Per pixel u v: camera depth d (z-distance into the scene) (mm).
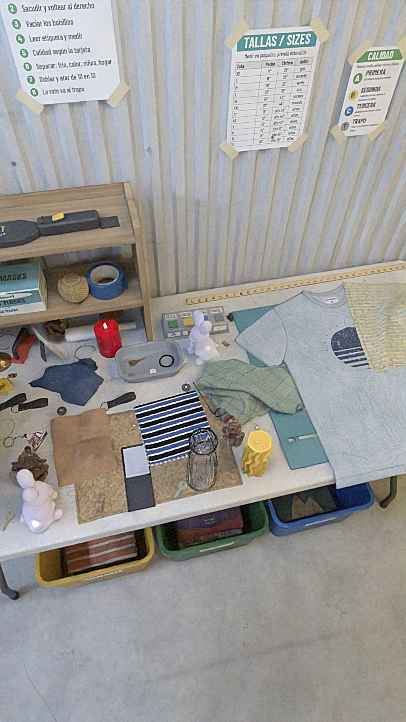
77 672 1507
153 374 1304
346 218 1521
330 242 1574
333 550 1760
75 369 1297
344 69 1131
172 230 1393
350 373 1350
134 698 1468
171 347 1395
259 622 1606
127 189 1155
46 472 1148
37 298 1191
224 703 1464
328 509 1819
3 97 993
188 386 1317
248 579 1691
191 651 1549
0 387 1312
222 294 1560
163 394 1310
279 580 1691
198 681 1498
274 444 1219
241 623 1603
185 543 1722
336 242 1591
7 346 1407
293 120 1189
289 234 1518
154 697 1470
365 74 1138
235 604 1639
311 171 1328
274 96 1128
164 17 957
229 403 1225
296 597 1657
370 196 1471
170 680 1499
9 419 1250
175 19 953
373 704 1470
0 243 1036
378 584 1689
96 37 944
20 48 928
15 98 1010
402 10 1043
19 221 1081
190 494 1125
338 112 1217
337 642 1573
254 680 1503
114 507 1102
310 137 1255
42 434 1211
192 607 1631
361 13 1040
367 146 1321
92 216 1076
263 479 1158
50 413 1264
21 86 984
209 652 1548
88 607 1624
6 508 1100
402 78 1171
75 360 1379
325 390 1311
